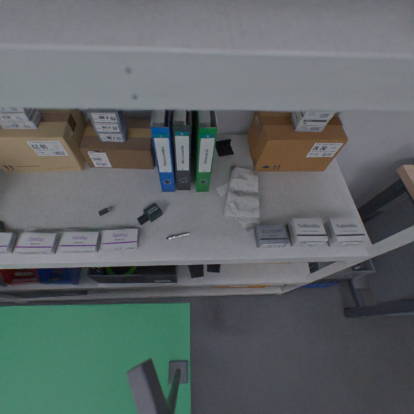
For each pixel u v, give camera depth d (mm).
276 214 847
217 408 1282
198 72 208
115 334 794
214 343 1435
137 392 288
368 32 220
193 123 858
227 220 827
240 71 208
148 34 201
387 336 1495
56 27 200
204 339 1444
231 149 991
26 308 822
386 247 713
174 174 849
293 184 918
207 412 1272
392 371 1402
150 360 316
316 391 1338
